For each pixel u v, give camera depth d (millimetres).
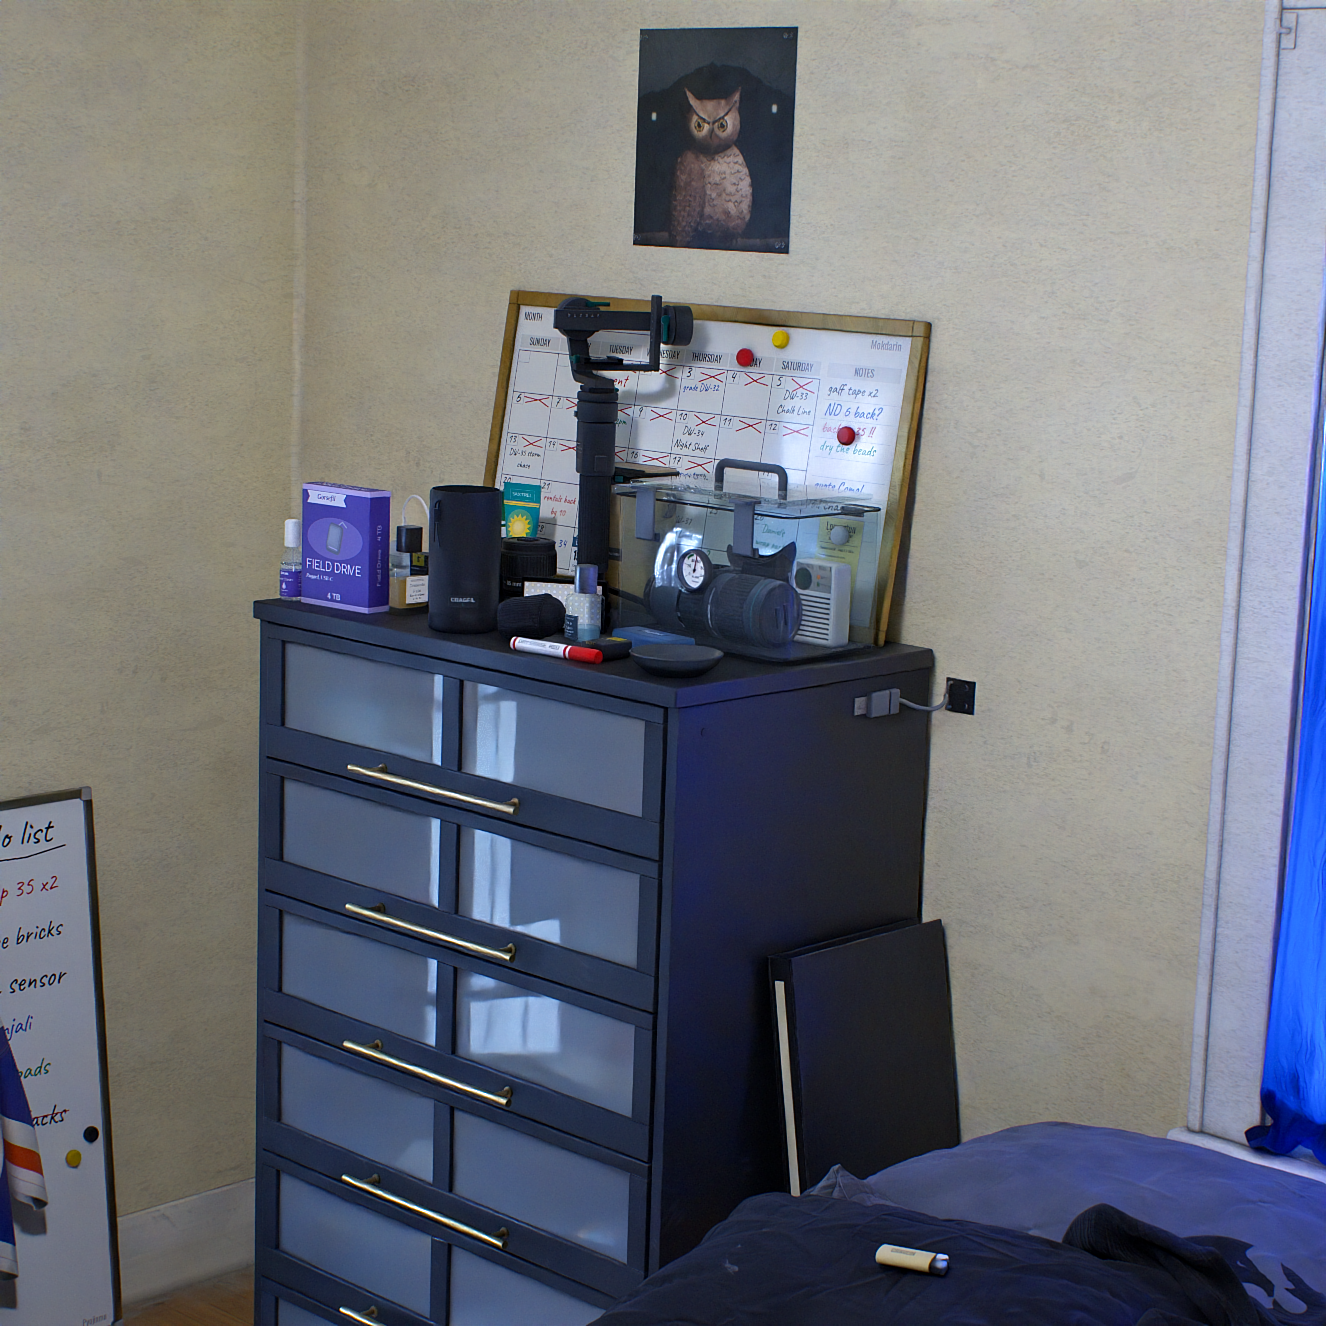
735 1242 2870
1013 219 3474
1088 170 3389
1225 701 3303
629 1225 3423
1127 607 3415
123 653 4322
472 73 4133
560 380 4030
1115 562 3421
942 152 3541
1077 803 3498
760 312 3765
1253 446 3249
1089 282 3405
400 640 3602
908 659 3573
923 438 3610
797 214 3720
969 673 3597
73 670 4259
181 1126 4544
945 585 3610
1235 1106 3361
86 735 4294
